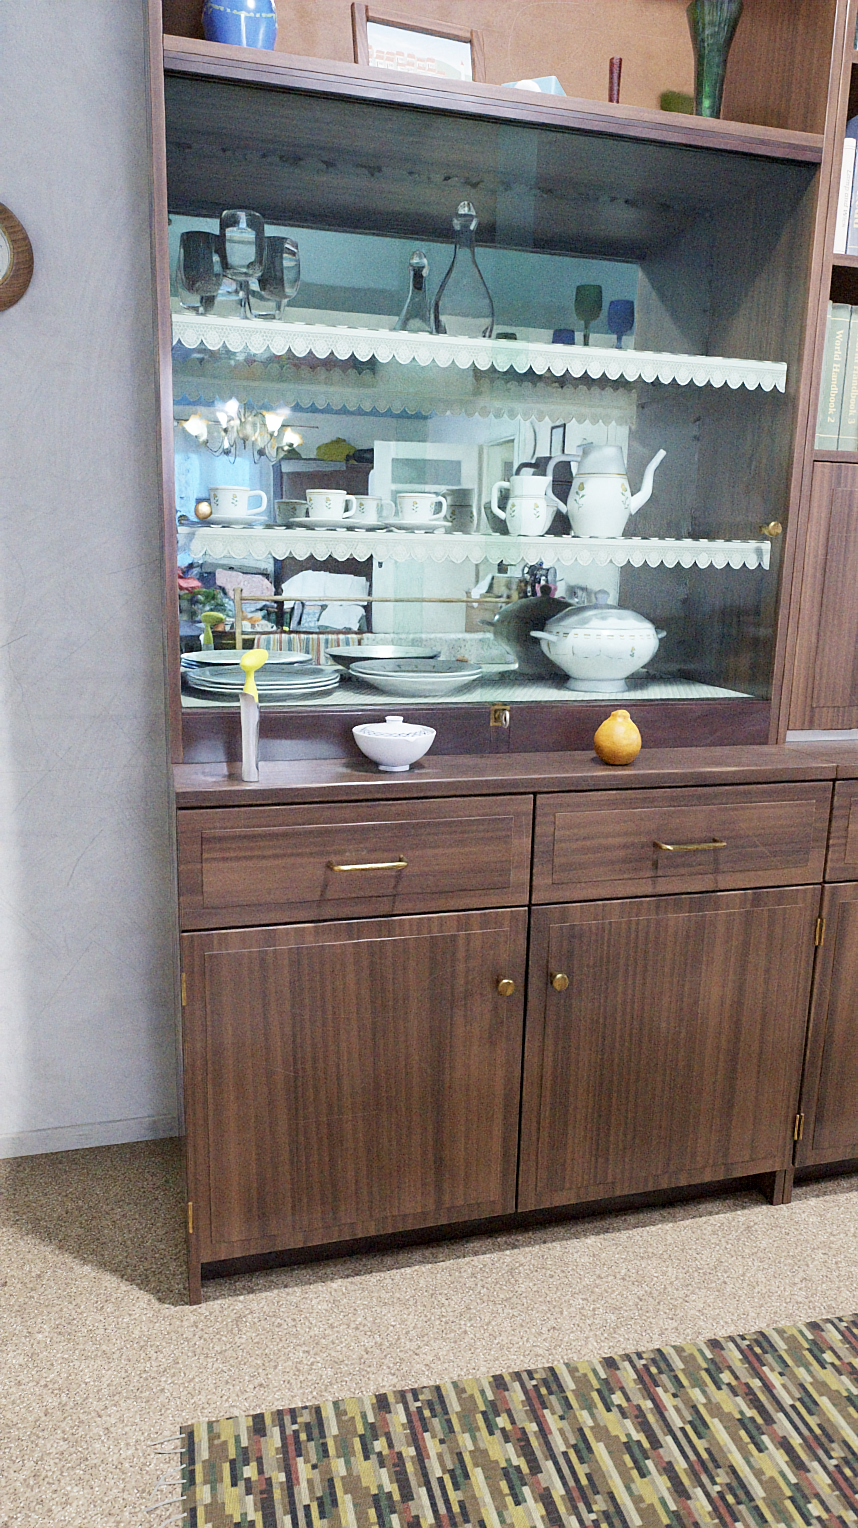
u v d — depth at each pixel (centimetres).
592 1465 124.9
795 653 171.1
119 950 183.9
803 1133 172.3
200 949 137.2
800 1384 137.9
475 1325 147.7
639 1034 159.0
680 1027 160.8
